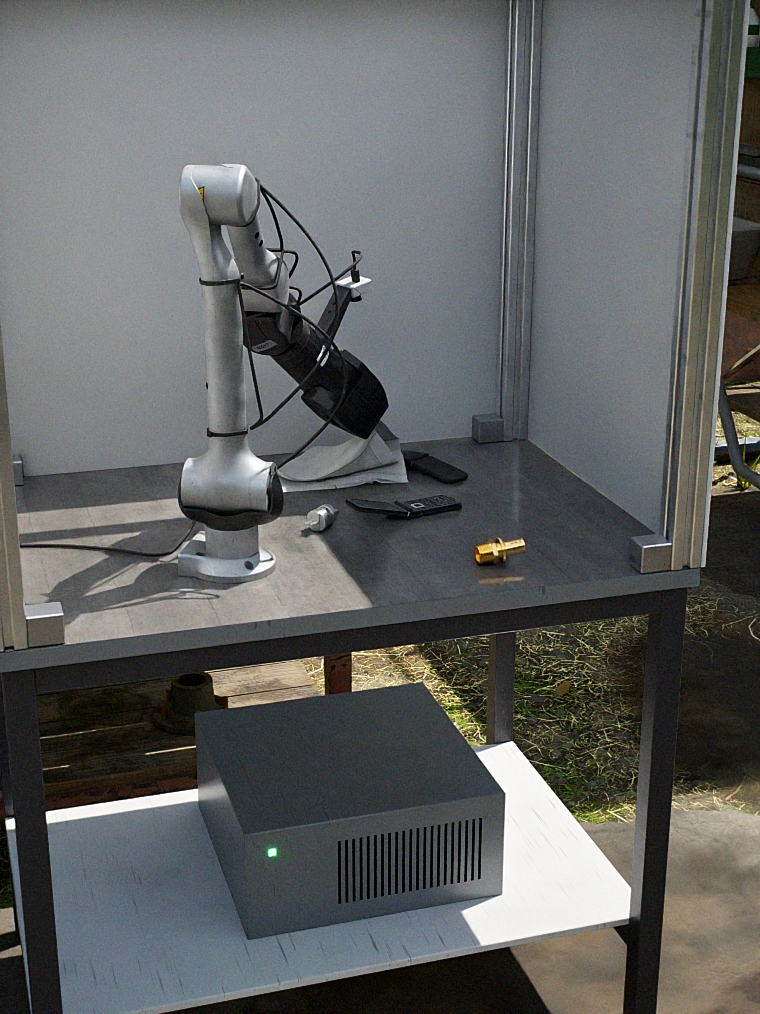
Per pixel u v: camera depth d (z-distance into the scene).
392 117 2.174
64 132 2.048
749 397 4.207
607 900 2.098
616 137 1.964
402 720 2.254
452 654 3.385
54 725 2.707
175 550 1.910
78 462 2.202
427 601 1.760
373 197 2.203
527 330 2.300
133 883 2.136
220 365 1.743
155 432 2.221
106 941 2.009
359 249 2.223
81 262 2.110
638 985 2.060
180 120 2.088
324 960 1.971
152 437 2.222
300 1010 2.222
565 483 2.160
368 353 2.279
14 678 1.650
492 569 1.851
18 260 2.084
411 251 2.247
